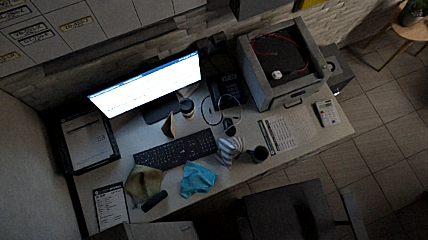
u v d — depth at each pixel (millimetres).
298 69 1588
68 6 1092
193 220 2261
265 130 1696
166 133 1695
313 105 1741
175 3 1301
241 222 1580
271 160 1647
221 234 2231
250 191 2323
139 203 1582
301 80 1563
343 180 2344
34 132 1513
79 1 1091
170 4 1295
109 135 1562
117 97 1433
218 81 1742
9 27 1071
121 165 1642
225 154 1591
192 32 1571
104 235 539
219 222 2256
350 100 2543
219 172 1629
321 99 1752
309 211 1773
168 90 1604
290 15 1819
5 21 1042
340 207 2285
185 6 1344
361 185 2333
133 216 1563
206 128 1702
